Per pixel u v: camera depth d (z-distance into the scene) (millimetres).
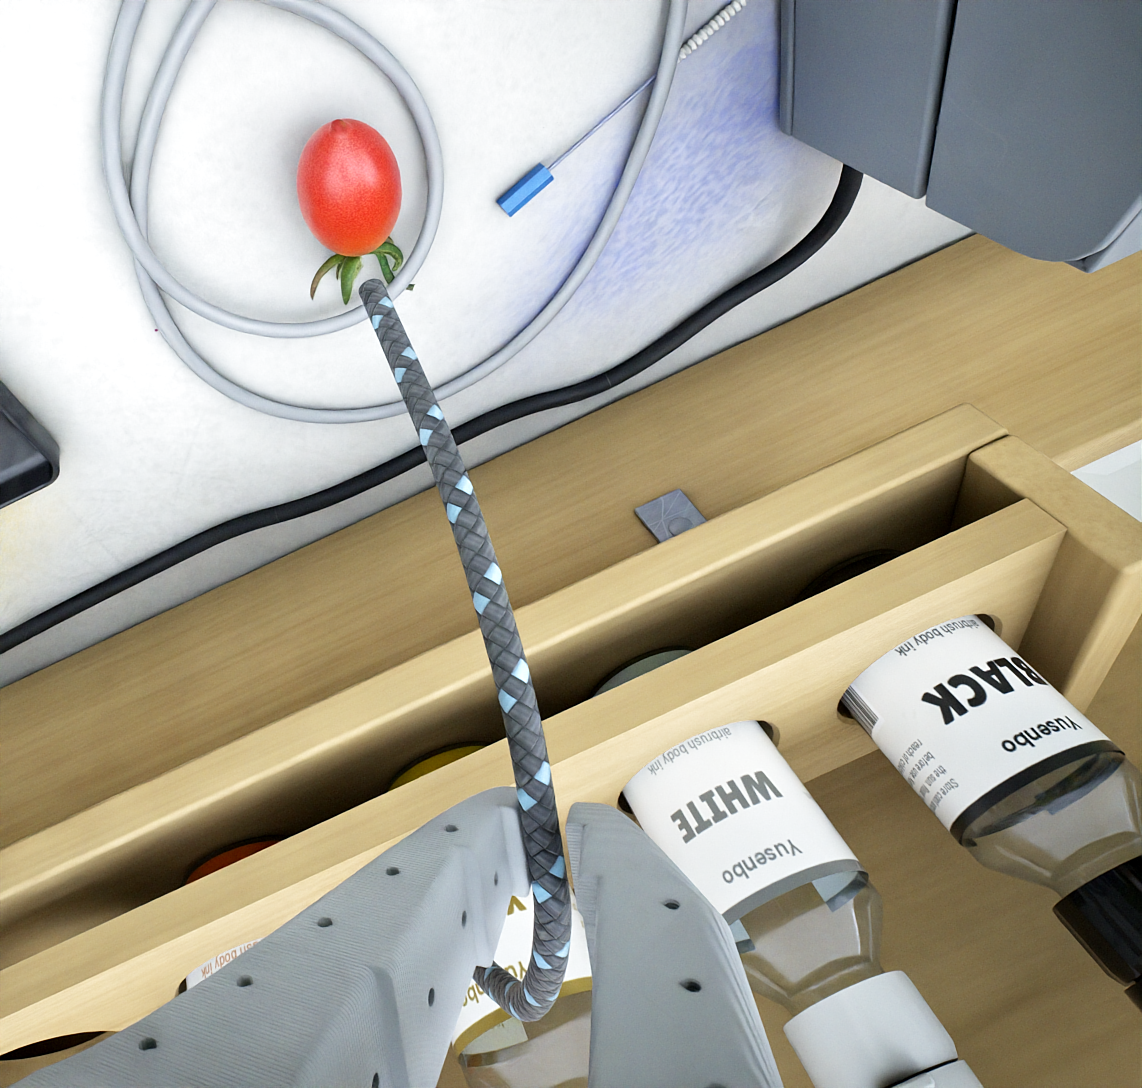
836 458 278
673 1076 60
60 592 314
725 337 329
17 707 323
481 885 91
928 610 172
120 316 250
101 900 202
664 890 80
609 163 265
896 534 199
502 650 98
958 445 187
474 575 101
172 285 238
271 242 249
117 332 253
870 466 190
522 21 229
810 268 318
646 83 248
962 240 328
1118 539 162
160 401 273
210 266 249
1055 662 188
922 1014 146
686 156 271
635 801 186
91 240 233
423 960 80
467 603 287
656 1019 65
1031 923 182
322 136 210
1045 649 190
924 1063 139
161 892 208
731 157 277
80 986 170
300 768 190
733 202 289
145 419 276
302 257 255
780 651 168
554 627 189
